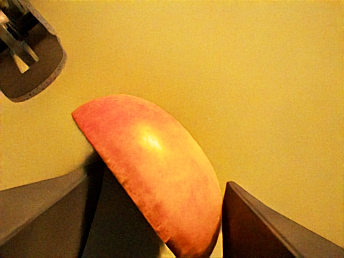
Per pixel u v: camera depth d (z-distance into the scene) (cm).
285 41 17.4
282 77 17.4
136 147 9.4
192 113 16.3
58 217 7.5
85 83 15.2
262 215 8.5
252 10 16.9
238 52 16.8
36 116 14.7
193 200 9.6
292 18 17.4
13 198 6.8
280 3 17.3
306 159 17.8
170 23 16.0
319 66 17.8
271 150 17.3
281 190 17.5
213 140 16.6
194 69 16.3
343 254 6.8
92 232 15.4
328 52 17.9
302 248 6.7
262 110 17.1
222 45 16.6
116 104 10.6
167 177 9.3
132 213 15.7
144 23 15.7
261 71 17.1
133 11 15.6
